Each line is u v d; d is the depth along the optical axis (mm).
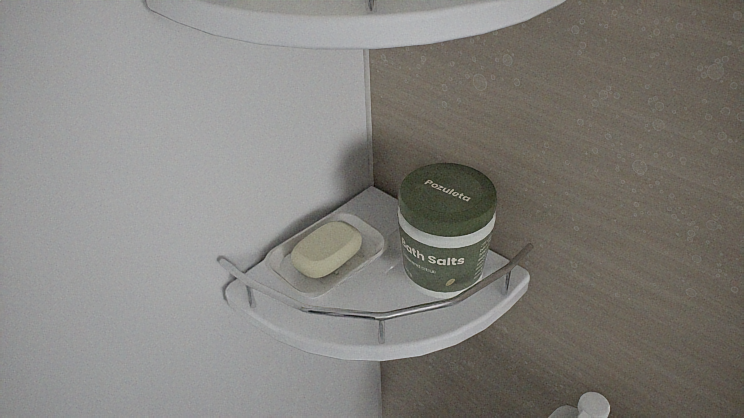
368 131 653
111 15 397
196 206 520
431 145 600
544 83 476
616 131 454
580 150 484
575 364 615
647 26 401
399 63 574
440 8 341
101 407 537
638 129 441
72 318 474
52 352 474
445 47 527
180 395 610
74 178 426
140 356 546
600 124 460
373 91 620
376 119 638
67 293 461
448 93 551
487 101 524
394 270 590
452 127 568
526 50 473
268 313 554
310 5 350
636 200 472
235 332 633
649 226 475
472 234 509
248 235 584
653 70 412
